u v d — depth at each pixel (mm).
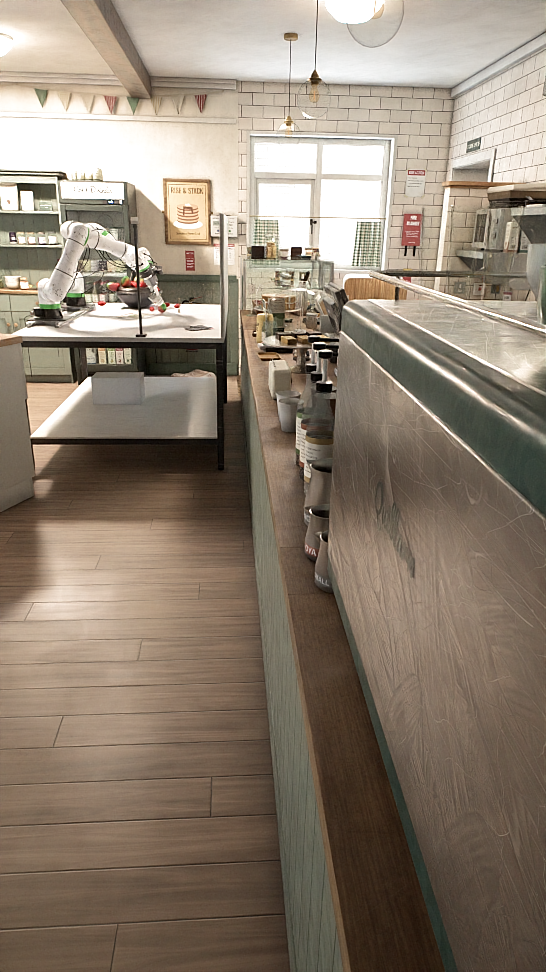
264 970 1409
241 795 1841
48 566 3044
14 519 3516
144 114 6015
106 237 4390
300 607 1076
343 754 778
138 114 6011
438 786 477
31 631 2559
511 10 3913
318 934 971
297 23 4244
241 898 1559
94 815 1770
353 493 790
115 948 1446
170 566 3065
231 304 6715
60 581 2919
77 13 3563
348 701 865
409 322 656
